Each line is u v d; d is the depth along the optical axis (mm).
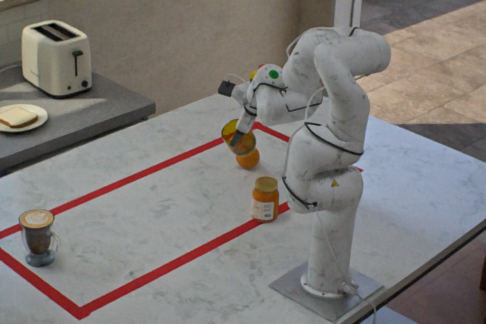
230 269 2262
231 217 2476
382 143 2896
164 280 2210
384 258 2327
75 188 2575
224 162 2745
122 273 2227
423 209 2548
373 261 2314
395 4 7061
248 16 4239
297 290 2180
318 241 2111
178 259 2291
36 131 2880
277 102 2237
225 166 2724
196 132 2911
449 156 2837
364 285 2206
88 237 2359
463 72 5895
